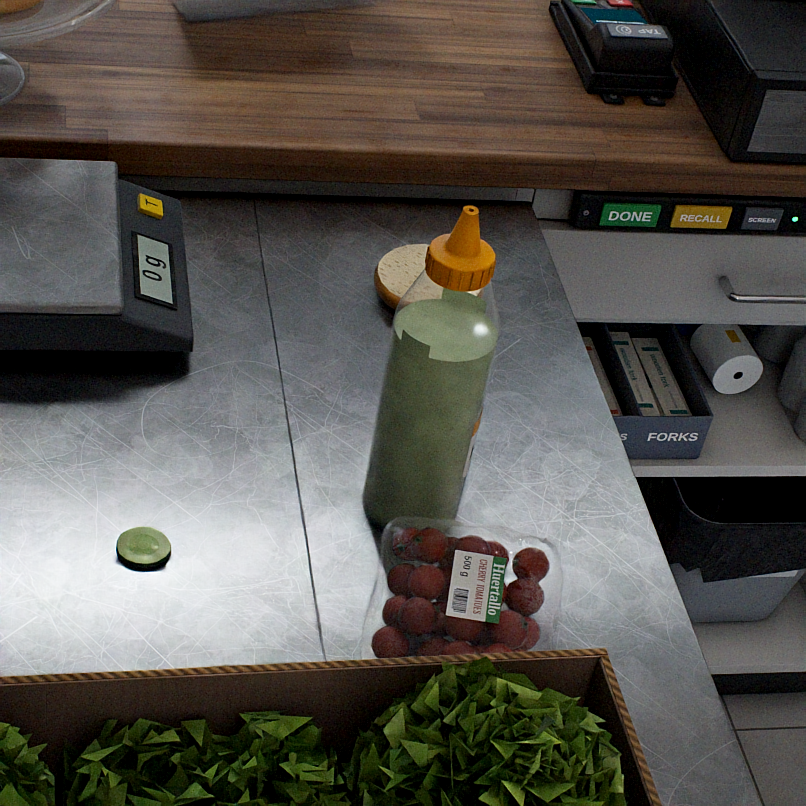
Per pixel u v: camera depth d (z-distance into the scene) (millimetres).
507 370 1399
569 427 1351
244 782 768
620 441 1346
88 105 1543
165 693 805
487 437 1327
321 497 1247
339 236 1520
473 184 1594
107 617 1126
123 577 1156
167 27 1681
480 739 746
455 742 744
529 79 1701
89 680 790
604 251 1680
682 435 1927
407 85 1656
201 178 1567
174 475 1243
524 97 1670
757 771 2238
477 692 784
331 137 1558
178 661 1105
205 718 824
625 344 2054
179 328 1333
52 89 1557
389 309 1443
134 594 1146
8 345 1307
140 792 782
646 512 1284
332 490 1254
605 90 1693
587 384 1399
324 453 1286
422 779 741
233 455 1270
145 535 1184
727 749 1111
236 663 1110
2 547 1163
